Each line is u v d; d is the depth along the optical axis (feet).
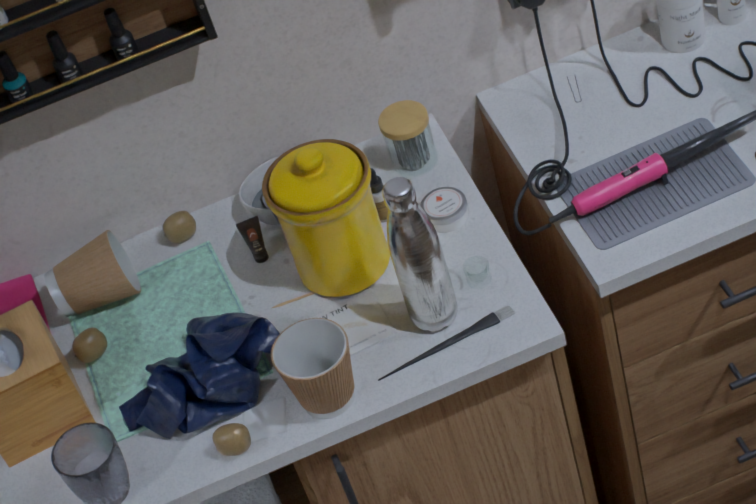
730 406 8.891
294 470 9.102
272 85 8.282
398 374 7.669
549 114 8.563
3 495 7.681
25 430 7.674
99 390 7.955
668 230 7.898
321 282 7.976
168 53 7.695
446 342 7.708
